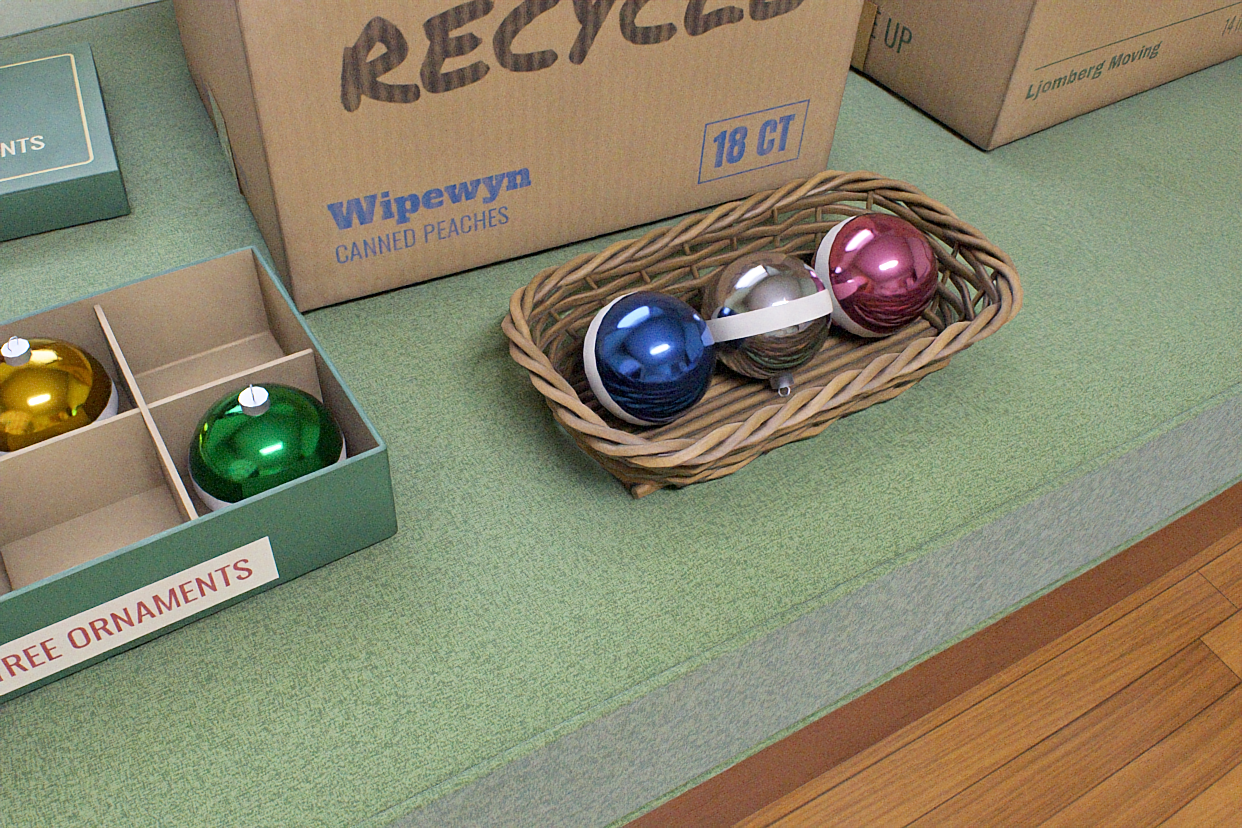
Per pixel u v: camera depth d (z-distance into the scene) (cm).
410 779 46.3
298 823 44.6
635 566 52.2
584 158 64.8
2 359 49.8
